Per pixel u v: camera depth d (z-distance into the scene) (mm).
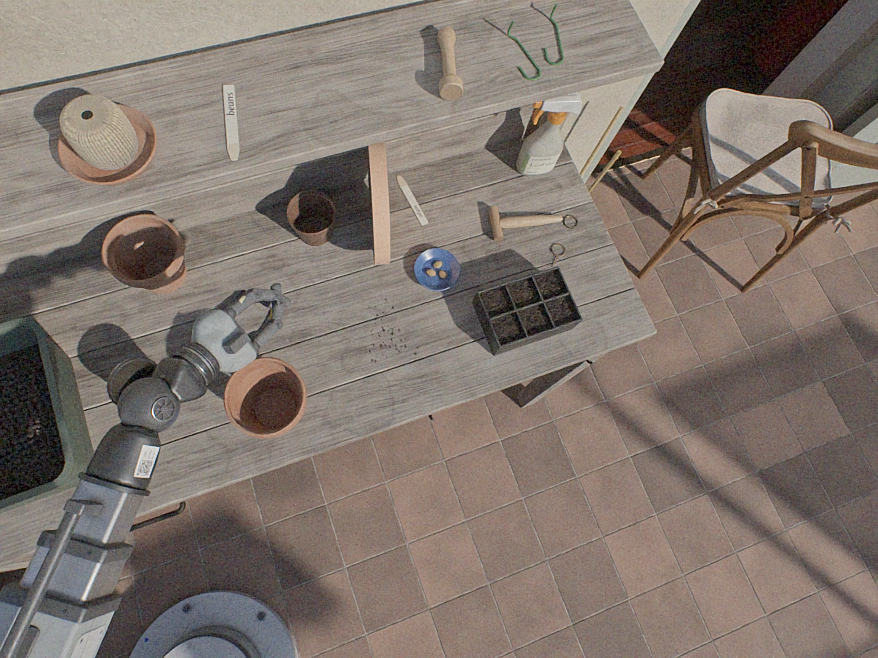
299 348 1084
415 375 1087
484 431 1931
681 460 1957
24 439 935
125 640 1664
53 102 766
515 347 1104
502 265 1169
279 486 1825
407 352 1099
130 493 686
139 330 1069
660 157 2136
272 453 1023
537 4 910
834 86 1887
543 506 1874
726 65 2493
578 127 1396
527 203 1217
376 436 1897
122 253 1033
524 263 1175
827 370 2101
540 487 1891
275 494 1817
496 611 1768
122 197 754
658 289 2142
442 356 1102
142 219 1020
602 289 1172
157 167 771
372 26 835
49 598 624
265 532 1782
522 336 1074
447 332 1117
